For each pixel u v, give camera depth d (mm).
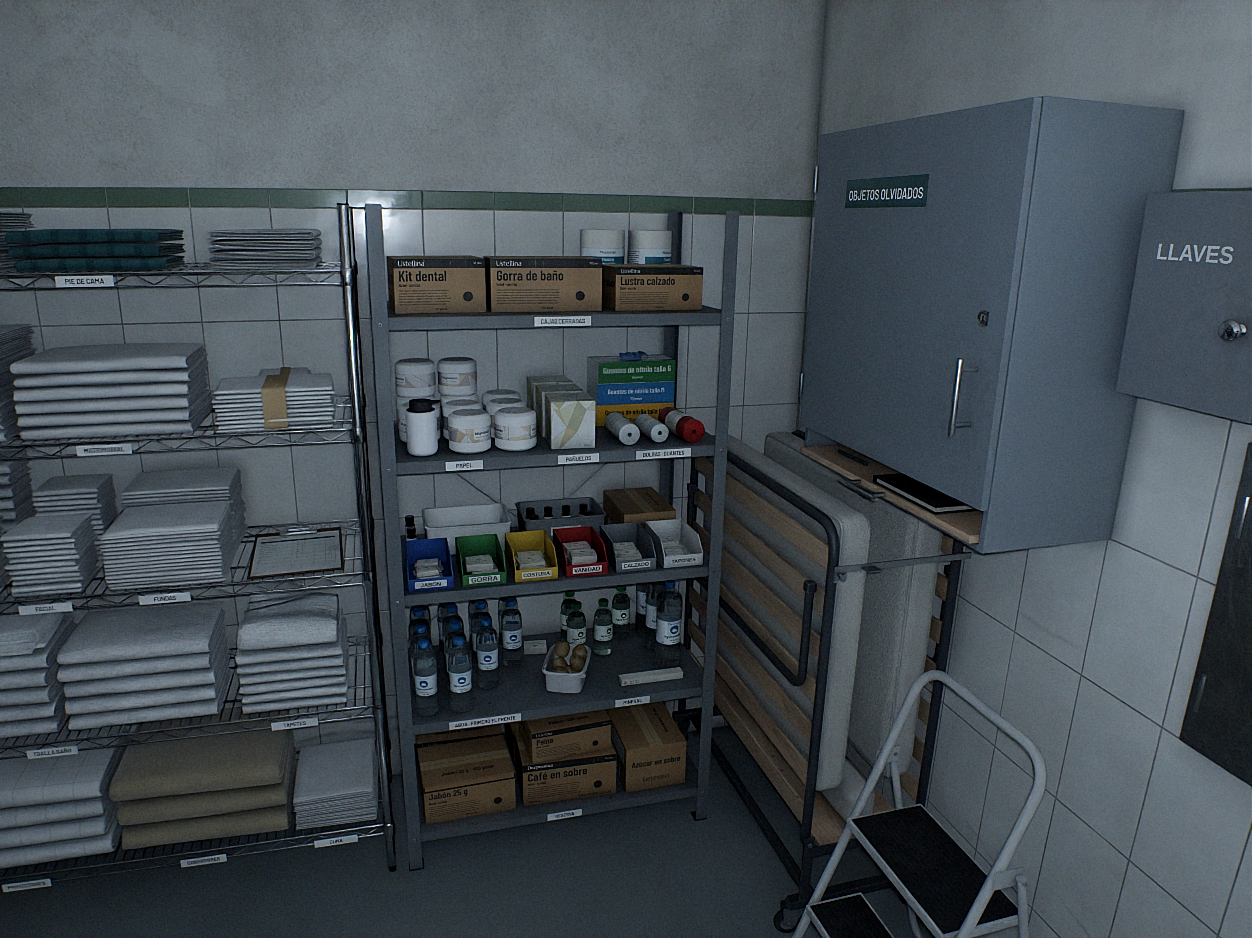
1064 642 1744
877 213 1754
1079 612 1700
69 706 2031
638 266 2193
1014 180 1368
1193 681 1438
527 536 2401
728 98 2480
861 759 2562
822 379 2021
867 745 2198
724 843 2502
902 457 1725
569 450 2188
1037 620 1817
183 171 2149
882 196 1731
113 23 2016
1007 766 1932
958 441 1551
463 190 2351
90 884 2272
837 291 1929
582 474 2680
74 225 2113
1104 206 1400
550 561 2342
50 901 2205
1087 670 1687
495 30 2259
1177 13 1391
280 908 2220
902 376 1708
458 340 2461
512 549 2261
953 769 2127
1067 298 1430
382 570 2588
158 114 2098
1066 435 1510
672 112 2447
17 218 1896
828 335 1981
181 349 2011
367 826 2314
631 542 2461
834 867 1971
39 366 1804
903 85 2150
